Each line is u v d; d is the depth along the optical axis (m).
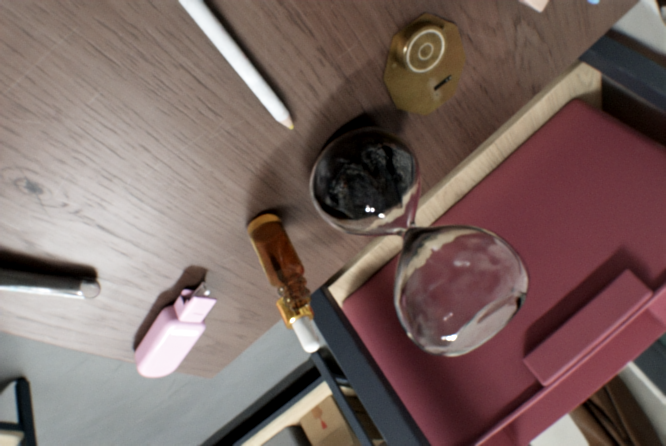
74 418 1.633
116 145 0.228
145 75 0.212
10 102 0.187
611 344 0.931
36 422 1.537
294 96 0.264
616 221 0.457
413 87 0.300
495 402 0.445
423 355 0.507
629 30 0.476
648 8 0.424
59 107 0.200
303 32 0.238
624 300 0.409
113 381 1.598
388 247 0.567
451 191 0.553
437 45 0.275
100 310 0.299
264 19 0.223
